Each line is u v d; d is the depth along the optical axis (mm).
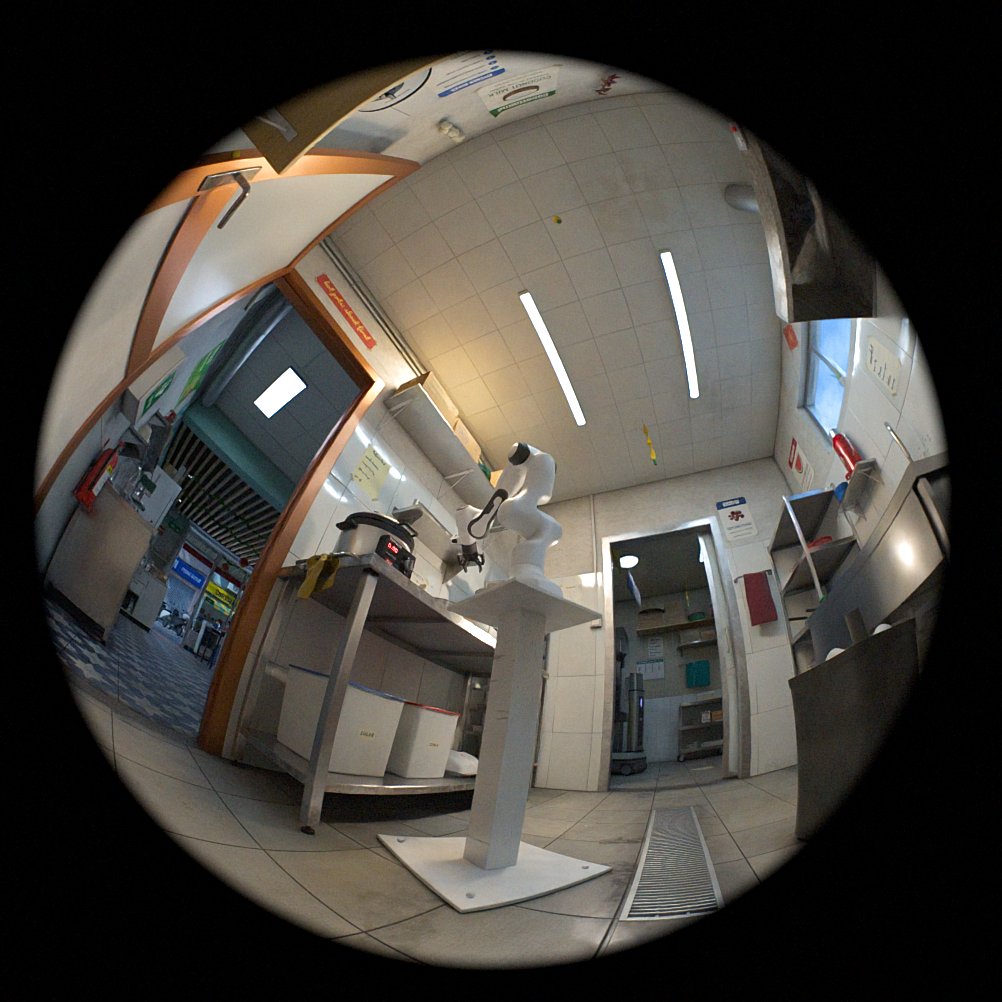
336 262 1623
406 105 456
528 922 243
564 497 3439
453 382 2535
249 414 3364
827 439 1480
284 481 4196
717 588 2259
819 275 749
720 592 2226
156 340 604
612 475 3093
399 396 1898
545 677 1835
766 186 430
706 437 2531
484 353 2301
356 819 667
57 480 488
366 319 1889
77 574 759
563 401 2541
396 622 1340
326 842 439
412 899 292
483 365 2384
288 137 213
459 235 1608
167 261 319
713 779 1448
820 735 371
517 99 634
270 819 431
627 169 1085
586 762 1843
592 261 1639
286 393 3054
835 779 246
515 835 557
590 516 3186
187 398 2440
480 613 1002
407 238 1631
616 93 613
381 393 1947
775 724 1321
